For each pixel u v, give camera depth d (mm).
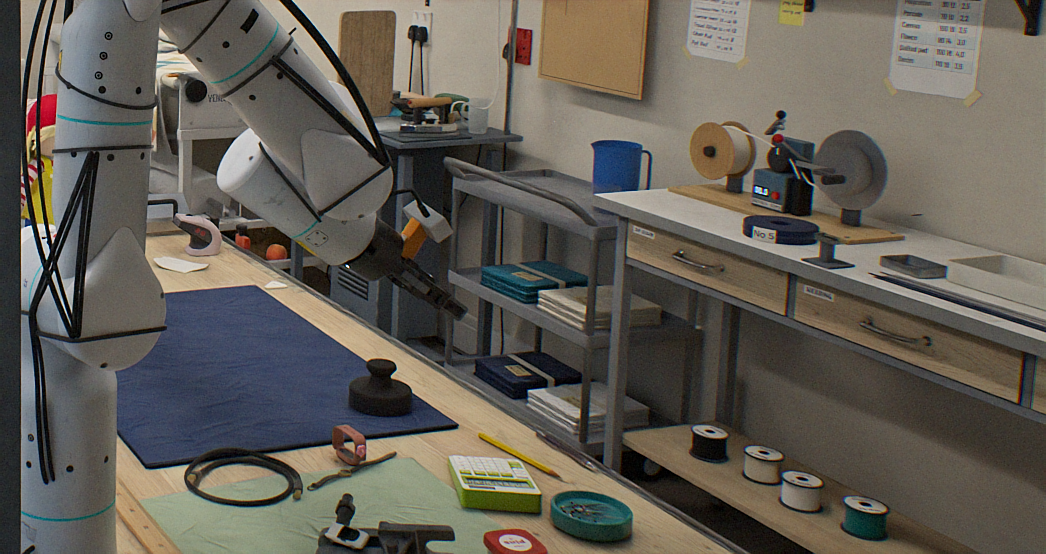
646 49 4109
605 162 3950
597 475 1965
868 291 2863
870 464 3482
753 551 3622
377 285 4902
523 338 4737
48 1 7640
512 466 1941
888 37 3362
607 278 4321
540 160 4597
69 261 1426
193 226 3027
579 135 4407
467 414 2171
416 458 2004
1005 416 3156
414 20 5255
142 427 2078
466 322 5022
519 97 4685
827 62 3523
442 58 5106
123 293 1420
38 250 1400
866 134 3430
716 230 3263
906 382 3373
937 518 3328
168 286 2813
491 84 4829
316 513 1825
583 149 4392
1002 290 2783
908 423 3377
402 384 2183
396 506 1850
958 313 2688
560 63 4368
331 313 2655
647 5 3998
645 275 4163
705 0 3884
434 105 4535
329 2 5892
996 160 3134
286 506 1843
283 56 1513
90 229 1414
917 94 3299
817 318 3042
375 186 1553
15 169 1314
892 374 3406
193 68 5663
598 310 3924
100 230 1414
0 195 1313
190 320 2577
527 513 1843
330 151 1534
